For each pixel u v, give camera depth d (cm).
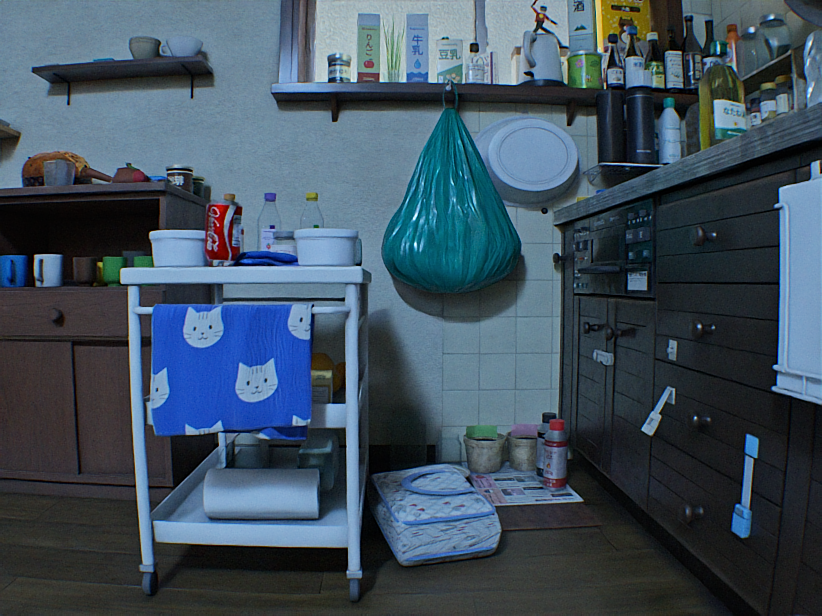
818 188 66.0
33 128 194.6
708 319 105.1
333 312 103.6
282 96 190.8
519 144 188.0
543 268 201.8
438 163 179.5
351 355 108.1
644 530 141.7
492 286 201.6
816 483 74.4
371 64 189.2
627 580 116.9
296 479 123.6
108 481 158.7
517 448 190.1
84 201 156.5
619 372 149.7
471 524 126.8
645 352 133.0
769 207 85.7
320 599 111.6
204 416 102.3
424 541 124.3
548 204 200.8
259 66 195.9
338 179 198.5
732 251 96.7
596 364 166.9
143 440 108.5
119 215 192.3
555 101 194.8
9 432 157.9
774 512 83.0
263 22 195.2
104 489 160.6
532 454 189.2
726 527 96.3
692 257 111.0
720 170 96.5
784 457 81.5
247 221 198.4
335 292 200.3
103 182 196.3
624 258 143.2
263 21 195.2
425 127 198.4
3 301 153.4
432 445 203.4
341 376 150.2
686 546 110.2
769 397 85.9
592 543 136.0
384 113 197.9
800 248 70.0
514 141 187.9
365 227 199.5
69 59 193.8
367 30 188.4
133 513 151.4
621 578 118.0
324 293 200.2
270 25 195.3
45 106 194.3
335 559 129.4
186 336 101.8
